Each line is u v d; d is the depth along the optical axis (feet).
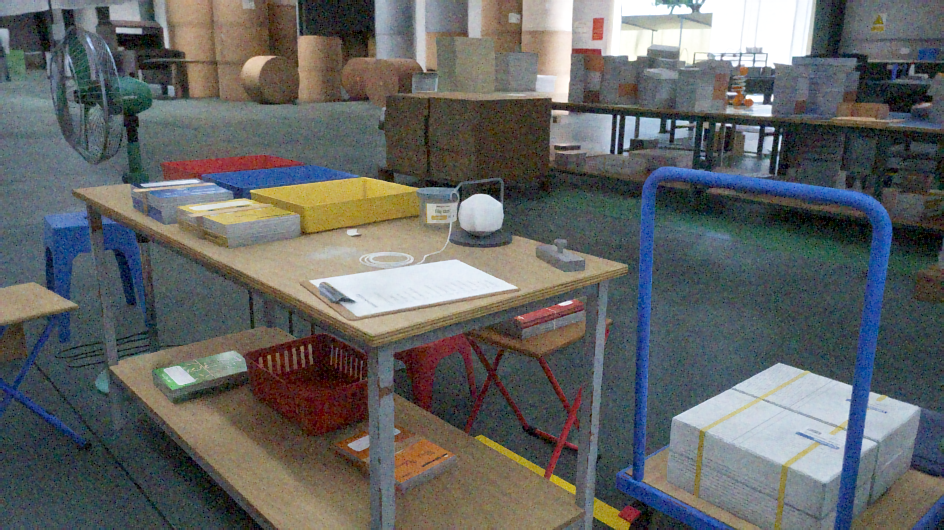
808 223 17.932
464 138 19.734
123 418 7.638
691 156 21.938
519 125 20.352
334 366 7.218
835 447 5.145
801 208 17.075
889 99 24.854
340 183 6.510
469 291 4.145
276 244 5.147
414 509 5.179
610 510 6.419
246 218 5.155
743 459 5.128
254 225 5.101
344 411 6.555
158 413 6.491
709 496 5.389
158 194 5.747
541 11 48.264
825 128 16.393
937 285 12.056
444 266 4.628
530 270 4.627
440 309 3.888
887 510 5.366
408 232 5.563
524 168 20.850
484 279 4.372
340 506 5.200
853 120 15.899
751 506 5.143
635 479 5.686
